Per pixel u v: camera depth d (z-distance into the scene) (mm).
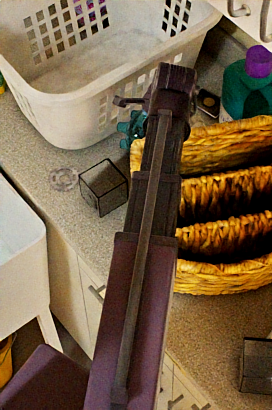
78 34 2040
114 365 1117
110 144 1921
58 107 1727
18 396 1261
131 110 1904
